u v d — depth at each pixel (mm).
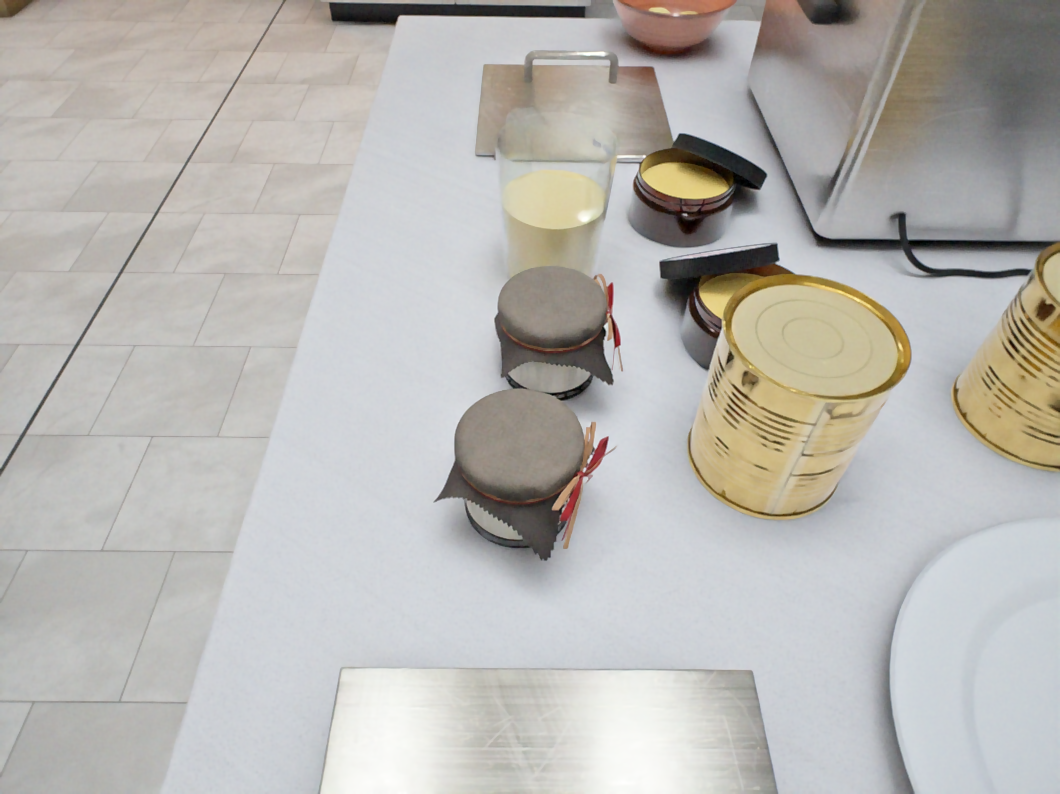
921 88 528
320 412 508
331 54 3035
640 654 395
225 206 2278
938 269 613
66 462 1605
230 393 1749
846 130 574
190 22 3238
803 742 365
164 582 1414
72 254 2104
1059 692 375
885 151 566
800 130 669
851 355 394
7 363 1806
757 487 435
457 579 423
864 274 620
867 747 364
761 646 398
